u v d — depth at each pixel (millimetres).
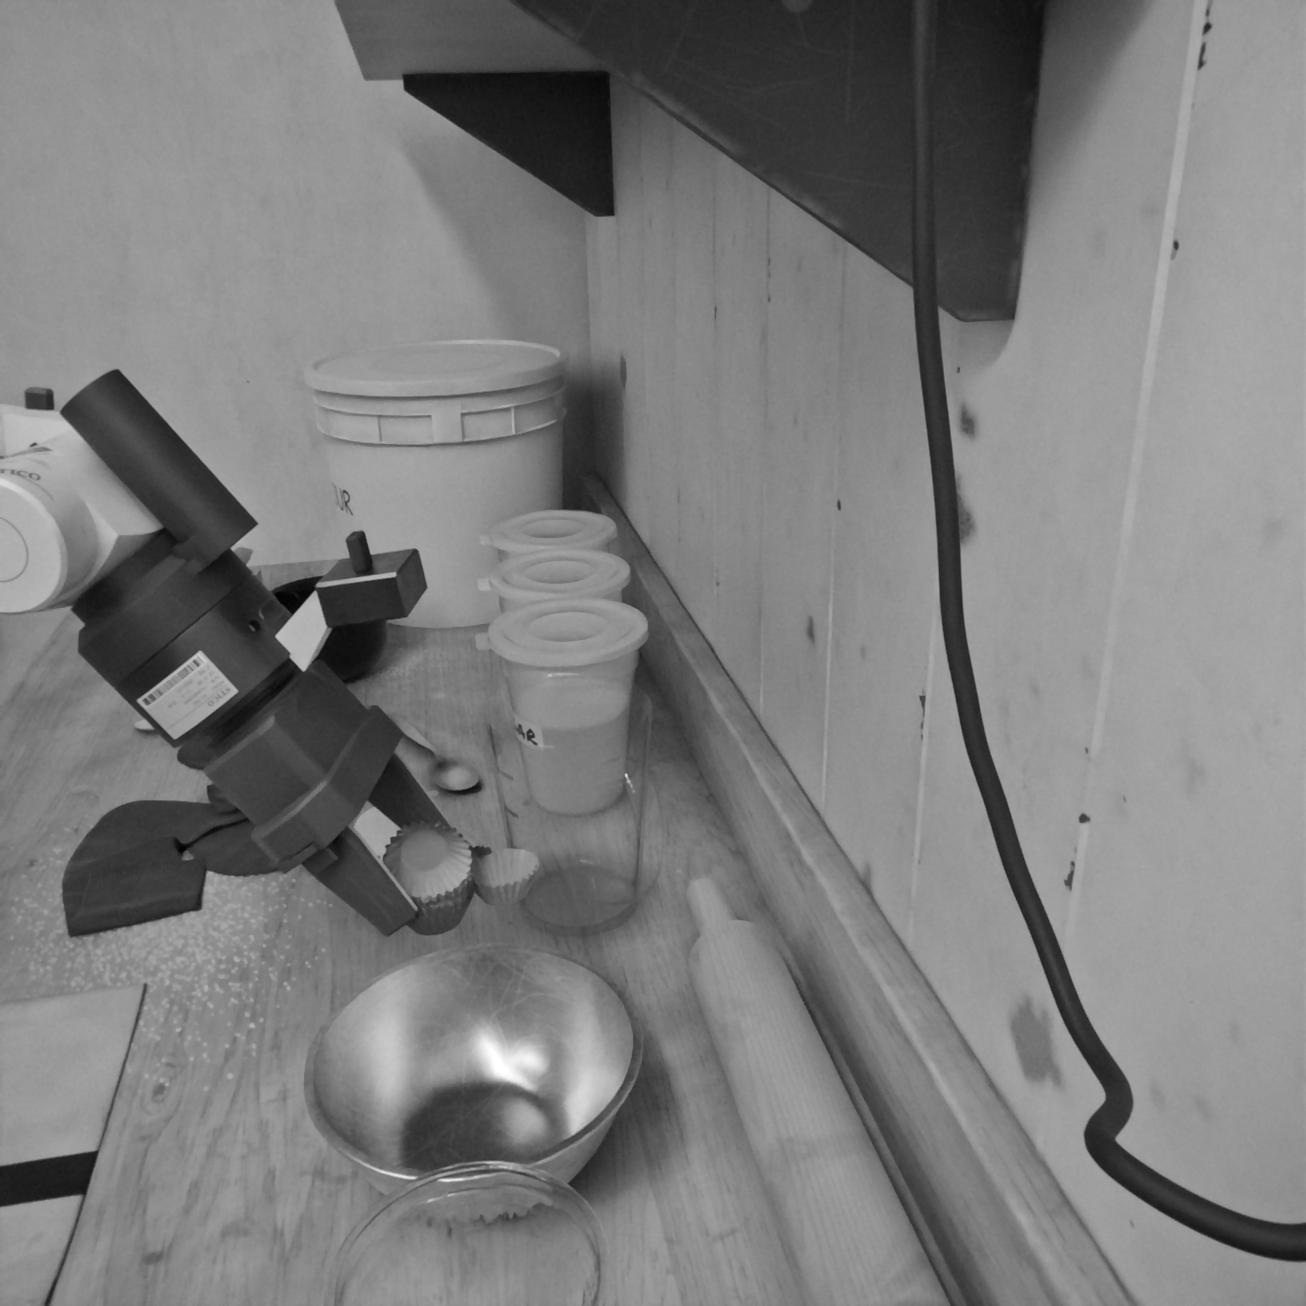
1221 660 351
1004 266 438
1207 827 365
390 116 1390
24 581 521
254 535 1546
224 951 780
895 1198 528
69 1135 632
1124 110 370
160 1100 657
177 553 558
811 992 721
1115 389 390
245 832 912
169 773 1010
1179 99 344
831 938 670
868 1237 498
